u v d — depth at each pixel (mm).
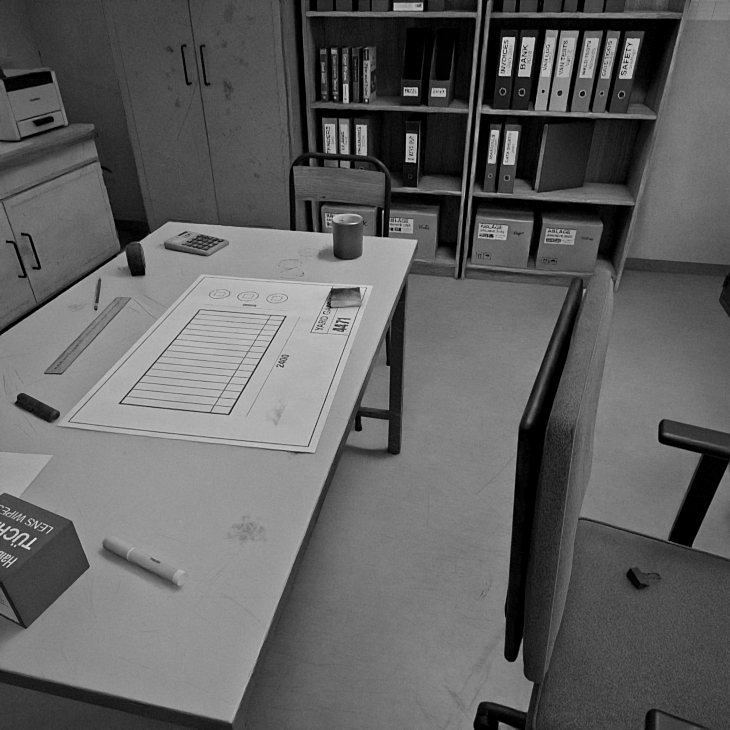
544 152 2802
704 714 826
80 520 769
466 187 3016
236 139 2929
